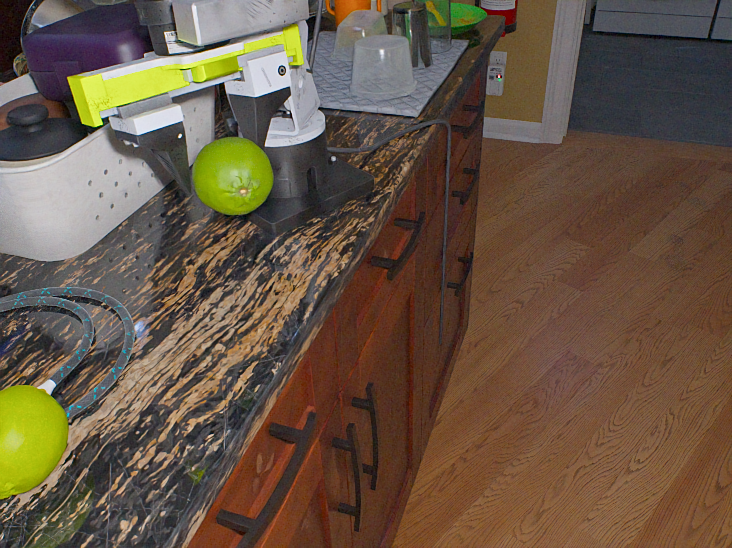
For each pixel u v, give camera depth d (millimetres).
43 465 405
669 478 1480
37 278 620
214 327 553
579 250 2230
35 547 392
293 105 632
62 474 435
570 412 1649
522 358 1813
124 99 449
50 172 582
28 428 399
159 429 464
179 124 473
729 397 1669
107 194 663
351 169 747
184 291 595
